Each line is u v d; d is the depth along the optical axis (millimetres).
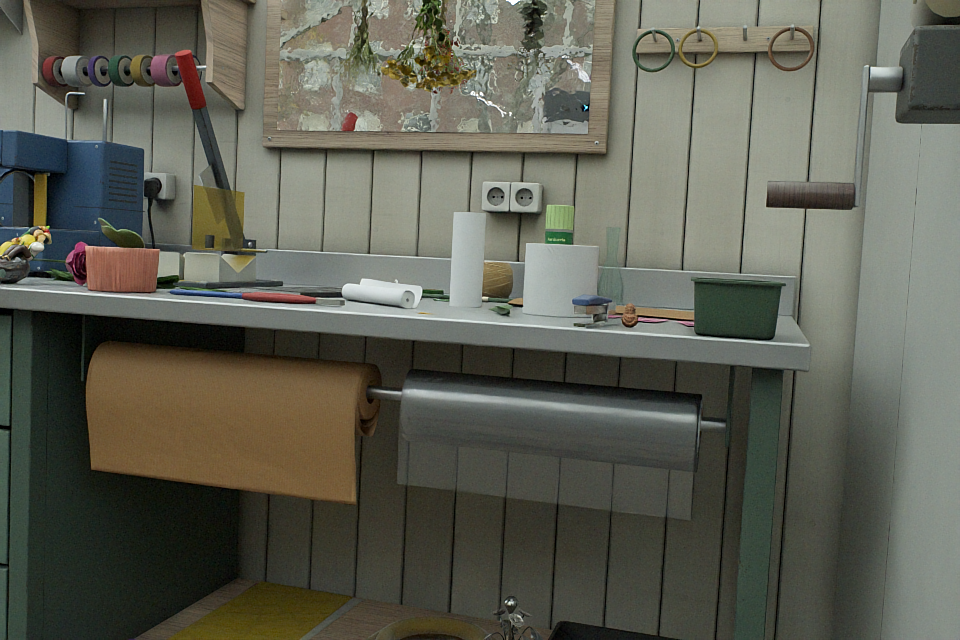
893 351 1324
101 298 1474
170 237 2323
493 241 2085
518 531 2101
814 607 1927
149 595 1926
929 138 1148
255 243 2070
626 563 2034
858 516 1596
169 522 1976
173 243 2321
